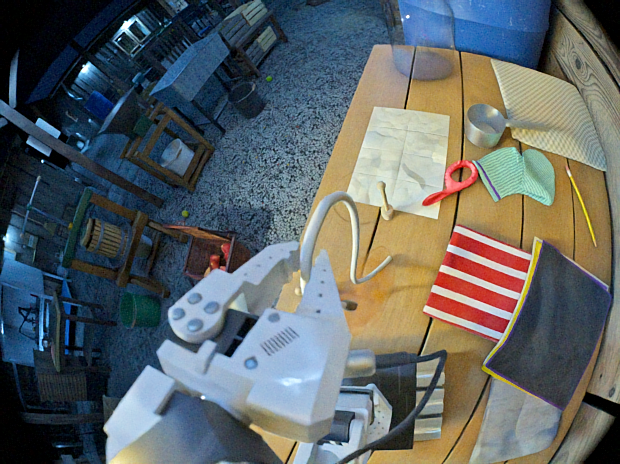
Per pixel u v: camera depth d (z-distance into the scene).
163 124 1.473
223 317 0.080
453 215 0.357
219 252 1.600
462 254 0.324
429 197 0.352
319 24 2.297
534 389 0.204
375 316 0.353
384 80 0.496
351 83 1.704
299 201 1.505
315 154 1.581
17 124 0.520
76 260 1.042
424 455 0.242
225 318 0.085
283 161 1.660
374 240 0.392
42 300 1.717
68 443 1.426
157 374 0.063
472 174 0.349
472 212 0.346
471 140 0.372
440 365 0.081
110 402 1.336
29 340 1.615
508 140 0.350
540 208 0.297
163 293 1.621
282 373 0.063
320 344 0.073
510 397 0.223
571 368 0.182
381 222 0.397
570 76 0.307
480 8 0.314
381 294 0.361
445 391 0.276
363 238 0.400
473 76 0.417
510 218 0.317
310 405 0.054
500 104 0.375
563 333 0.216
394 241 0.380
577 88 0.289
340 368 0.069
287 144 1.702
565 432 0.135
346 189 0.439
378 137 0.450
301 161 1.603
